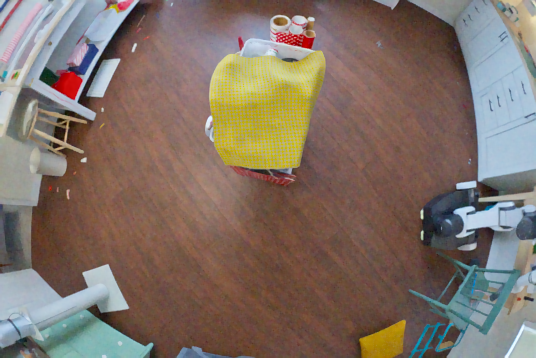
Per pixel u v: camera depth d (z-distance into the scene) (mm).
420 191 1364
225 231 1352
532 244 547
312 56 643
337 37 1576
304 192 1383
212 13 1646
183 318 1250
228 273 1307
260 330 1234
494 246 1199
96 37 1299
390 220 1339
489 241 1257
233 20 1621
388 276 1274
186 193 1393
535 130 627
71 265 1299
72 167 1441
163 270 1310
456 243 1127
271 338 1221
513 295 545
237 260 1321
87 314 1091
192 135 1455
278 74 617
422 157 1404
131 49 1612
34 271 1233
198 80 1524
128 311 1247
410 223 1330
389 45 1570
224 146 624
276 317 1251
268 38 1577
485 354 589
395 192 1369
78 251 1323
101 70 1585
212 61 1549
